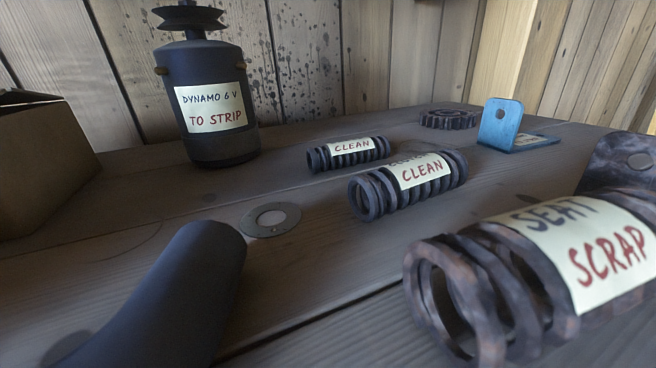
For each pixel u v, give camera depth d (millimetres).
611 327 124
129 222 232
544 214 115
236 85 308
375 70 622
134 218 238
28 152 239
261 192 273
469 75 756
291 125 546
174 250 126
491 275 94
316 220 221
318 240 196
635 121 1424
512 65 644
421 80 690
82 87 413
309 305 145
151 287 105
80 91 414
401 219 216
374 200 190
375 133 458
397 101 686
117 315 97
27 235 221
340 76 590
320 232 205
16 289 165
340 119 575
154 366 84
